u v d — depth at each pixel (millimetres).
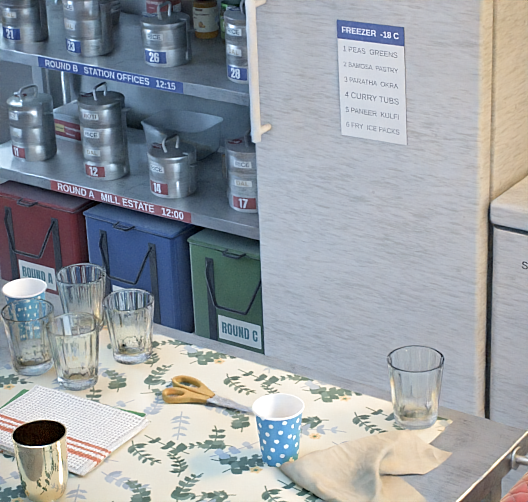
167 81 4091
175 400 2544
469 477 2317
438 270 3560
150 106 4795
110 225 4444
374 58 3453
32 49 4383
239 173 4146
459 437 2421
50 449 2252
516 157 3540
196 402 2551
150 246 4374
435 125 3426
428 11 3335
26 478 2275
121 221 4418
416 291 3616
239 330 4298
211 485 2323
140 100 4810
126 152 4437
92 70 4230
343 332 3786
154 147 4327
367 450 2341
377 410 2504
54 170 4534
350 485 2290
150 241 4370
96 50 4288
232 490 2308
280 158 3707
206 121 4688
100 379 2635
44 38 4470
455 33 3316
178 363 2675
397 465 2341
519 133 3527
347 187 3624
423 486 2300
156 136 4764
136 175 4472
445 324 3602
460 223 3480
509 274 3480
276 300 3873
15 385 2627
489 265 3553
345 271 3716
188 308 4446
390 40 3413
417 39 3375
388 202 3572
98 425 2470
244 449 2412
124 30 4520
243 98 3967
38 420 2315
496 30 3333
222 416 2506
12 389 2615
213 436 2451
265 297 3891
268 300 3889
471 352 3588
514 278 3476
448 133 3415
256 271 4187
